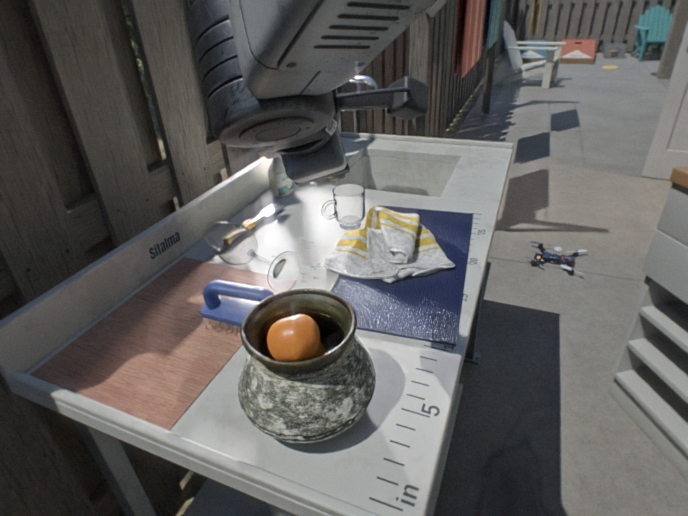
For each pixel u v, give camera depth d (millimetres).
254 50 178
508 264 2488
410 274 825
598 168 3652
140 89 1043
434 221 1018
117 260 798
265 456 527
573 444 1506
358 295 788
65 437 997
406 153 1480
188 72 1101
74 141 910
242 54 189
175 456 544
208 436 556
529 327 2028
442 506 1351
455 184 1210
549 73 6287
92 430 743
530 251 2594
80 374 658
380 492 482
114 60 902
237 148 1338
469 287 798
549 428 1566
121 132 946
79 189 937
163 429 568
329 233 1005
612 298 2176
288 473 507
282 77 192
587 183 3399
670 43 6357
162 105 1040
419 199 1138
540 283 2316
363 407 525
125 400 610
